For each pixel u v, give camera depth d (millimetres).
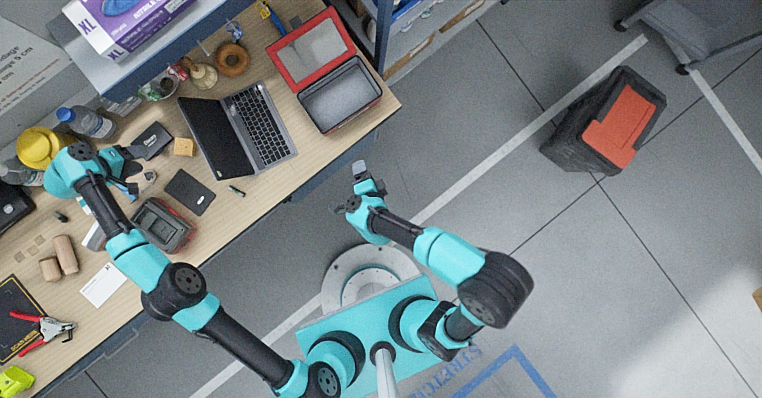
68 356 1286
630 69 1826
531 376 2264
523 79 2249
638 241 2298
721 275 2331
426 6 1389
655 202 2303
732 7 1984
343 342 1318
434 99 2219
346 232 2194
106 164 1055
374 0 1359
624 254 2293
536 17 2251
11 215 1239
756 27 2333
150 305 947
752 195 2339
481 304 737
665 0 1922
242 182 1315
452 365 2236
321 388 1130
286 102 1322
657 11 2065
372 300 1379
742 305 2340
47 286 1280
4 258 1271
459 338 1064
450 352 1139
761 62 2336
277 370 1088
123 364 2126
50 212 1279
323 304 2142
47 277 1242
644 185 2298
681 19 2074
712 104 2319
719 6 1980
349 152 1792
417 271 2173
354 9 1679
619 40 2282
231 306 2159
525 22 2247
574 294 2277
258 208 1319
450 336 1085
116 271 1291
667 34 2095
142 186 1296
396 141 2207
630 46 2286
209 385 2154
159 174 1299
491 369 2250
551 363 2272
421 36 1730
